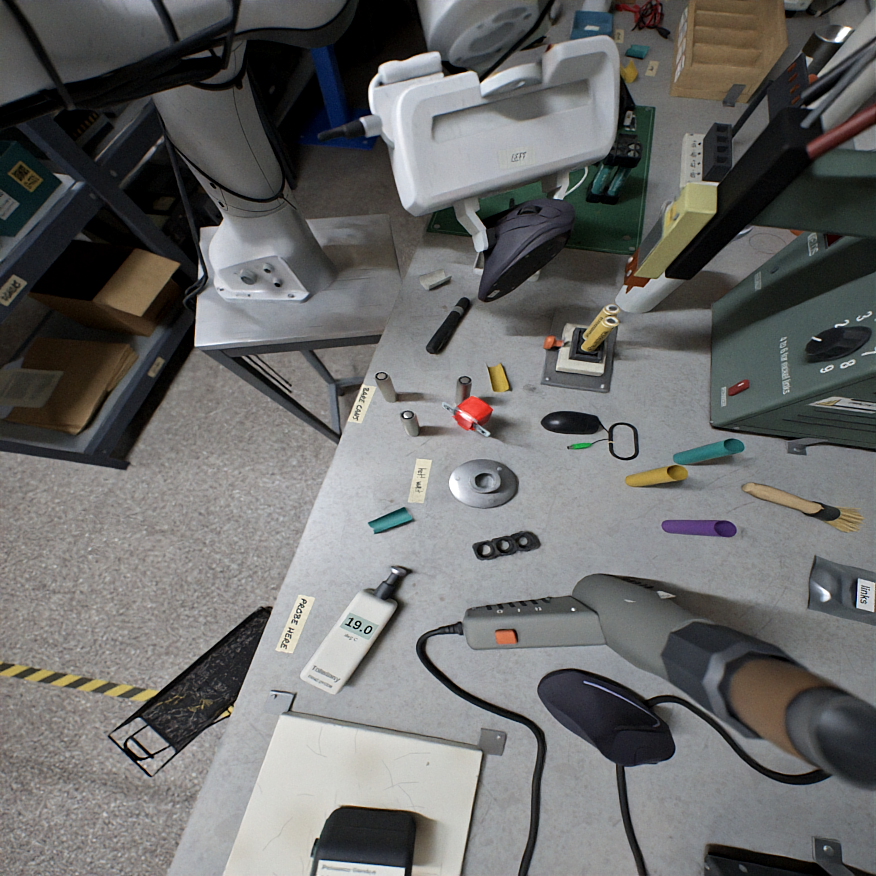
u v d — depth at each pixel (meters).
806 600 0.330
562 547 0.345
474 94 0.214
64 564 1.174
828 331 0.253
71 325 1.324
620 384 0.407
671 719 0.298
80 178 0.944
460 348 0.423
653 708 0.300
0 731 1.018
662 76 0.617
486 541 0.334
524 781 0.283
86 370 1.222
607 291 0.454
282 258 0.475
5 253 0.860
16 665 1.074
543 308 0.444
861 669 0.311
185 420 1.354
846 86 0.161
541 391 0.404
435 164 0.231
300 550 0.343
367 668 0.309
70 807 0.961
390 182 1.815
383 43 2.258
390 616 0.305
